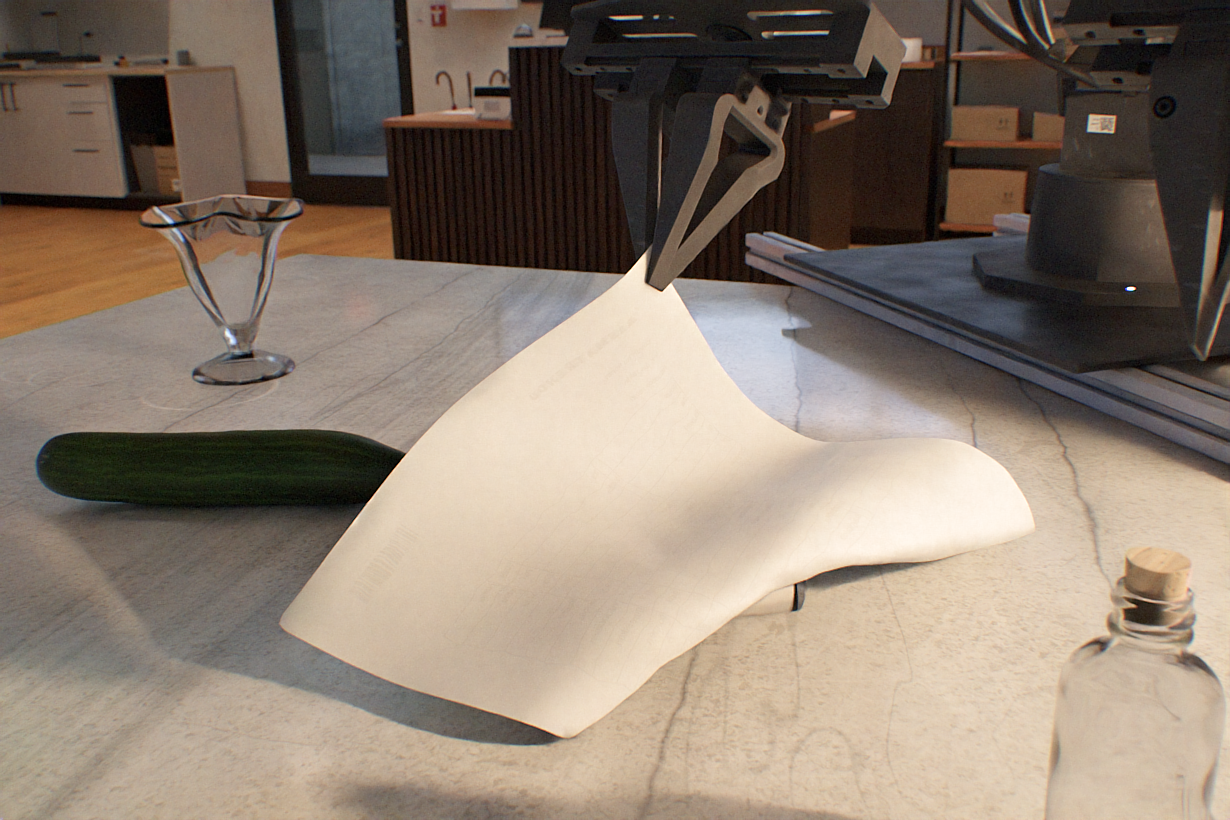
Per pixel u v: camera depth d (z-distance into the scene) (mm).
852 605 483
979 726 398
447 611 433
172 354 886
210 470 581
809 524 438
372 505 461
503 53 6911
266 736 401
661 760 384
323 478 578
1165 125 313
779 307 991
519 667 403
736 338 897
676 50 485
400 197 4929
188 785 375
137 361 869
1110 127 866
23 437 708
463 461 475
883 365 818
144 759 389
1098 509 572
